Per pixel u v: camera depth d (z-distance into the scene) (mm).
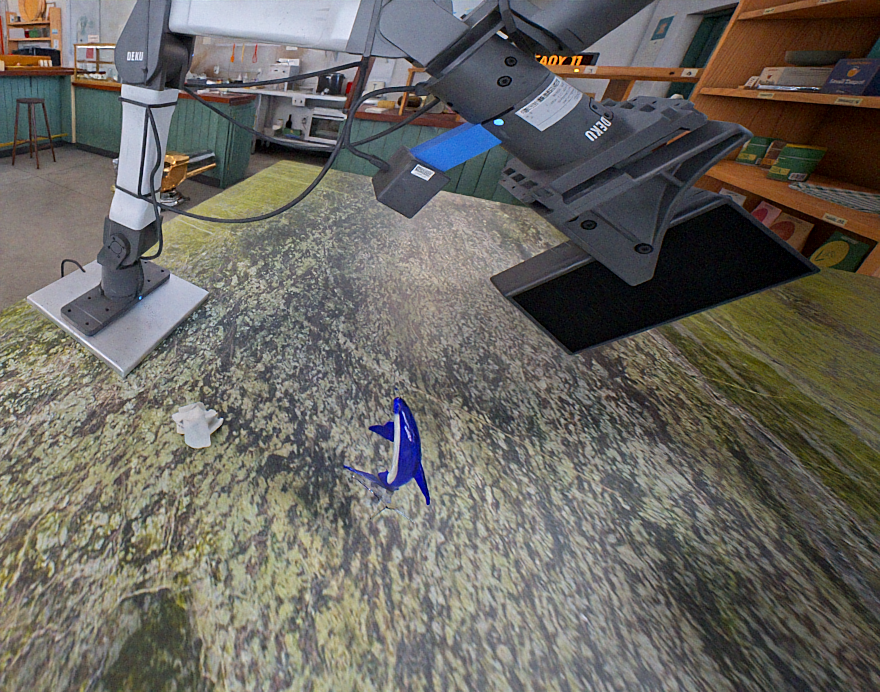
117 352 463
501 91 261
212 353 483
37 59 4699
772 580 283
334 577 275
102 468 342
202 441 363
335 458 359
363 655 239
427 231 877
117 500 318
